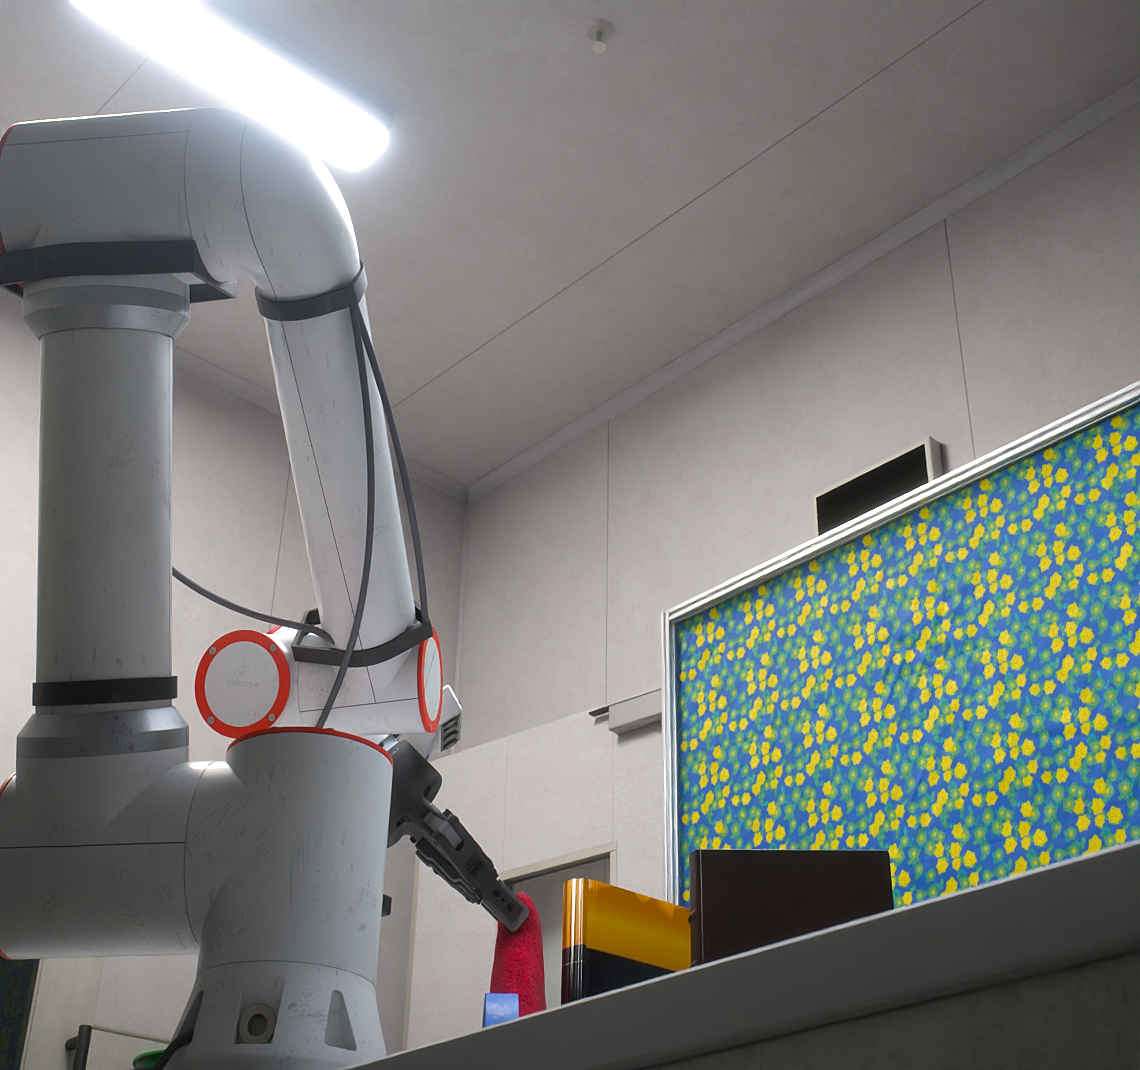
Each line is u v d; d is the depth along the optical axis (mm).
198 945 1048
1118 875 526
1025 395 3346
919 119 3498
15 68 3387
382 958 3983
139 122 1125
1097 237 3356
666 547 4030
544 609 4314
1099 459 2193
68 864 1039
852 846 2274
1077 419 2220
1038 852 2046
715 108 3474
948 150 3577
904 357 3649
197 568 4027
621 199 3717
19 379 3870
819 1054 602
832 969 599
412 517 1222
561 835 3746
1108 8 3237
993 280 3531
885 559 2422
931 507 2390
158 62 3371
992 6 3234
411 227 3802
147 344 1120
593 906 1333
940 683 2260
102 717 1062
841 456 3685
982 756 2162
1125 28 3280
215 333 4149
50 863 1040
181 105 3474
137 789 1059
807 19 3265
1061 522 2203
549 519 4447
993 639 2218
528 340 4167
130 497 1095
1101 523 2153
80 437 1092
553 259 3897
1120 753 2008
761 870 1287
